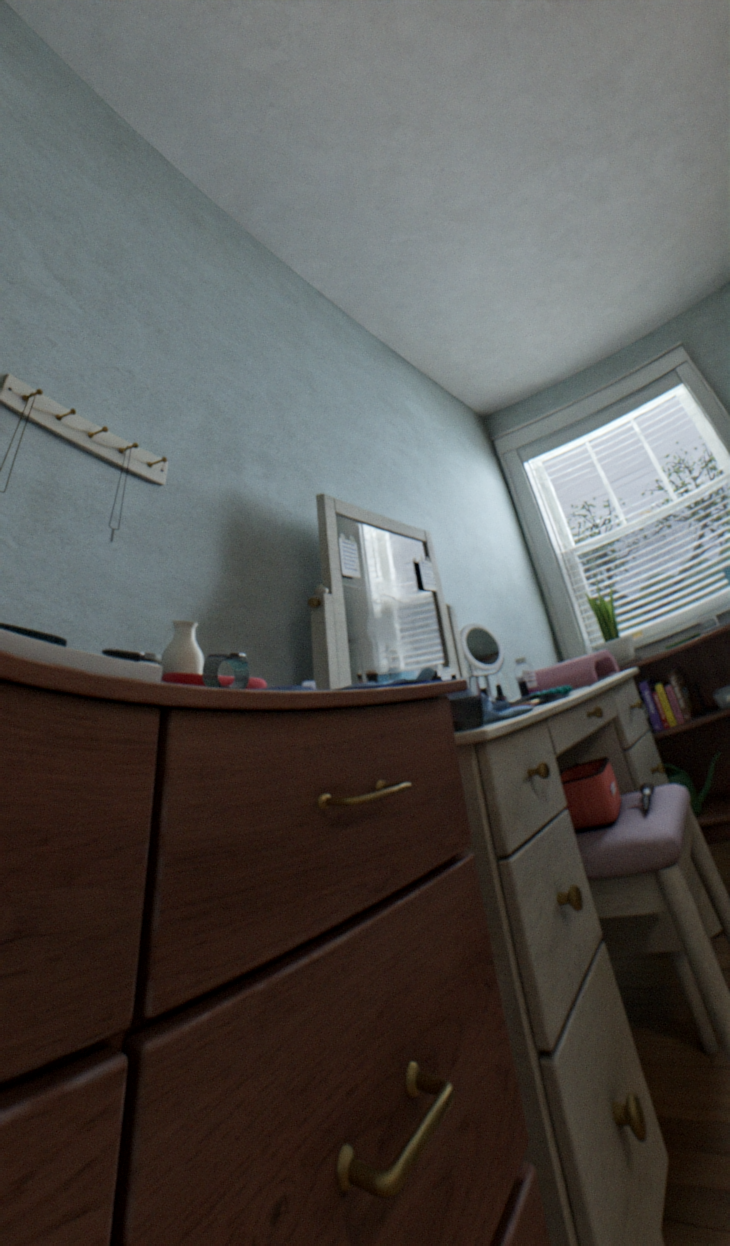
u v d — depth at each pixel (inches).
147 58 67.93
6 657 5.99
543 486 76.65
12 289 37.69
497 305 82.98
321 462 48.89
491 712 11.84
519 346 87.23
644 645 32.32
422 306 82.51
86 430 32.04
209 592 26.46
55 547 22.92
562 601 48.73
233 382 49.50
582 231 77.87
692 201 76.74
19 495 24.61
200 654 18.22
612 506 62.35
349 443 55.44
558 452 81.67
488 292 81.80
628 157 73.32
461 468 70.78
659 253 80.44
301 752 6.37
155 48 67.49
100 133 63.85
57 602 19.31
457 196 74.93
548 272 80.69
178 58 67.91
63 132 57.89
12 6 65.75
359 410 63.08
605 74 68.74
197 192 73.10
